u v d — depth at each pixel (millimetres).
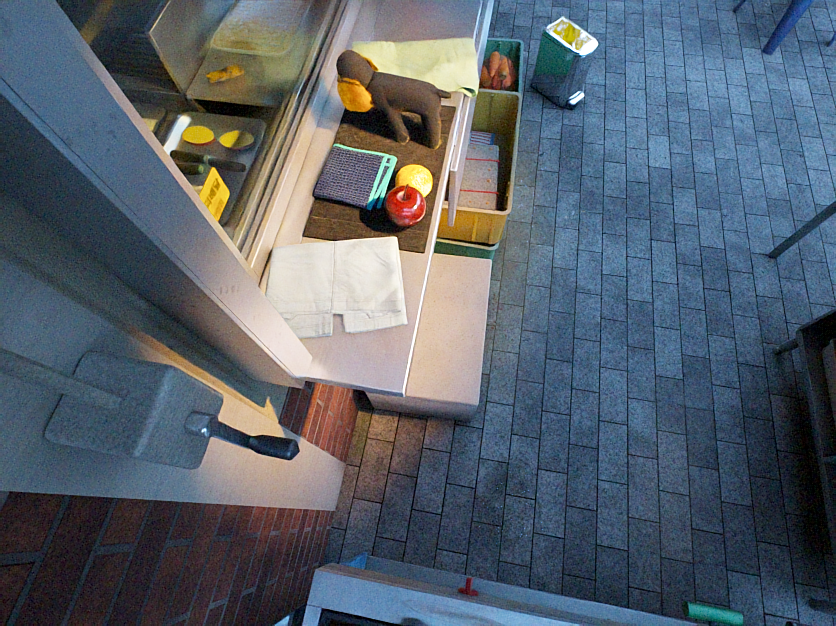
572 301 1801
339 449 1438
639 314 1772
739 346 1708
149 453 373
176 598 614
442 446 1584
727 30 2443
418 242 843
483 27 1122
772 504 1483
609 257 1880
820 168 2044
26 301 342
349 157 917
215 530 696
